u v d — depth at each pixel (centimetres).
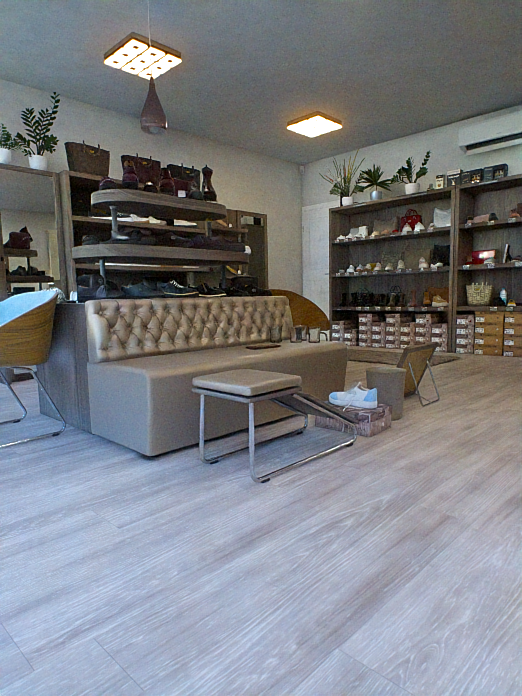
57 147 462.5
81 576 118.5
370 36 367.9
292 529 140.0
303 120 526.6
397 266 610.5
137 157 475.1
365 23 350.1
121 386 209.2
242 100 481.9
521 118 490.0
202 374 212.7
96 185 462.5
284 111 513.0
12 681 86.2
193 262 319.3
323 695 81.6
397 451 207.2
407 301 619.7
